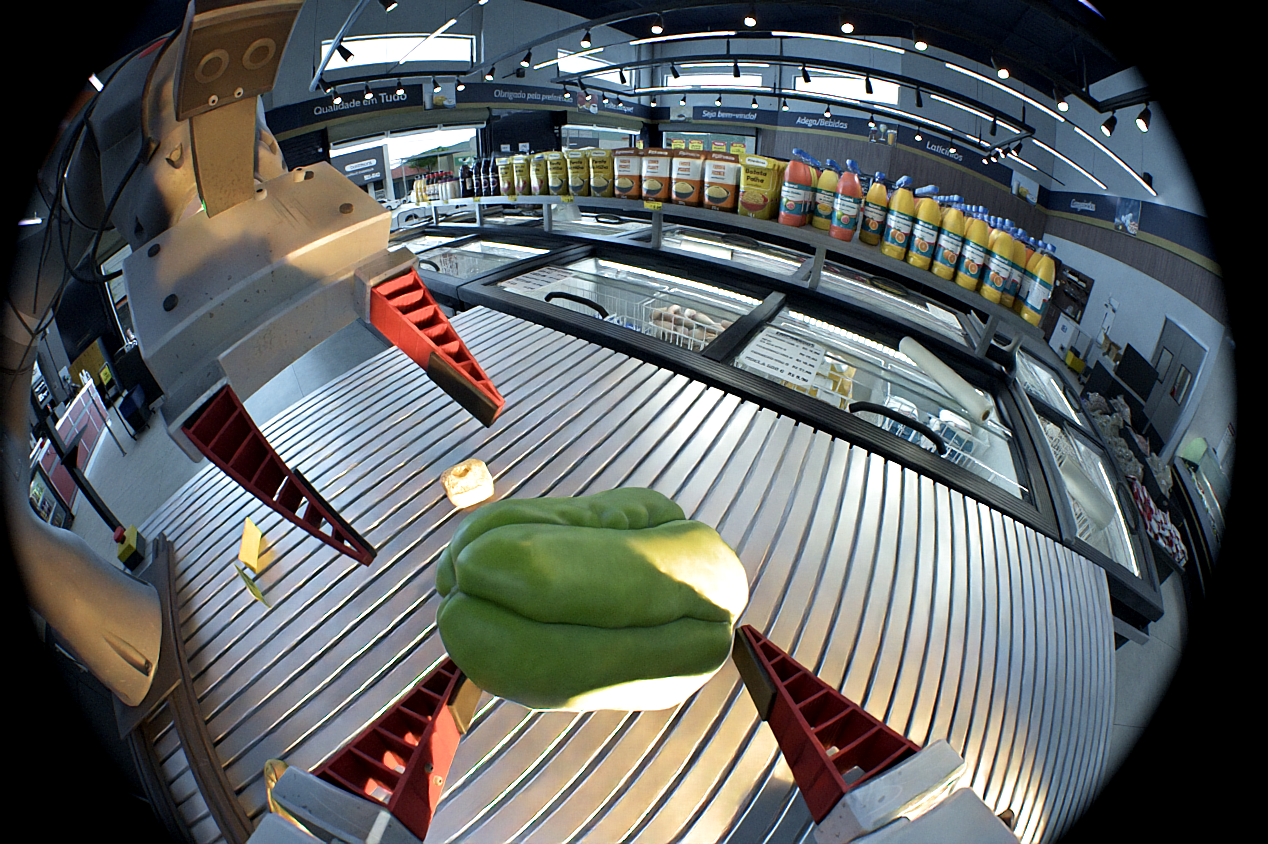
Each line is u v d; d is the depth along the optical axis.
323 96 4.049
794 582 0.377
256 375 0.092
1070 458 0.475
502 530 0.072
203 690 0.143
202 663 0.174
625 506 0.106
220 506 0.396
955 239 0.723
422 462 0.535
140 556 0.223
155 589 0.181
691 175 1.214
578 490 0.504
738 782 0.200
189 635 0.193
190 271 0.053
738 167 1.149
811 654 0.301
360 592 0.354
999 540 0.356
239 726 0.142
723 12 7.317
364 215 0.104
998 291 0.683
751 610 0.355
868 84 1.960
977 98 3.818
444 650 0.309
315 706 0.212
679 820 0.173
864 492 0.491
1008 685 0.172
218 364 0.064
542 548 0.069
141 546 0.238
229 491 0.428
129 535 0.211
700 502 0.489
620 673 0.069
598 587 0.069
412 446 0.563
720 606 0.093
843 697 0.058
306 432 0.579
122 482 1.062
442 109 6.449
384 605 0.340
